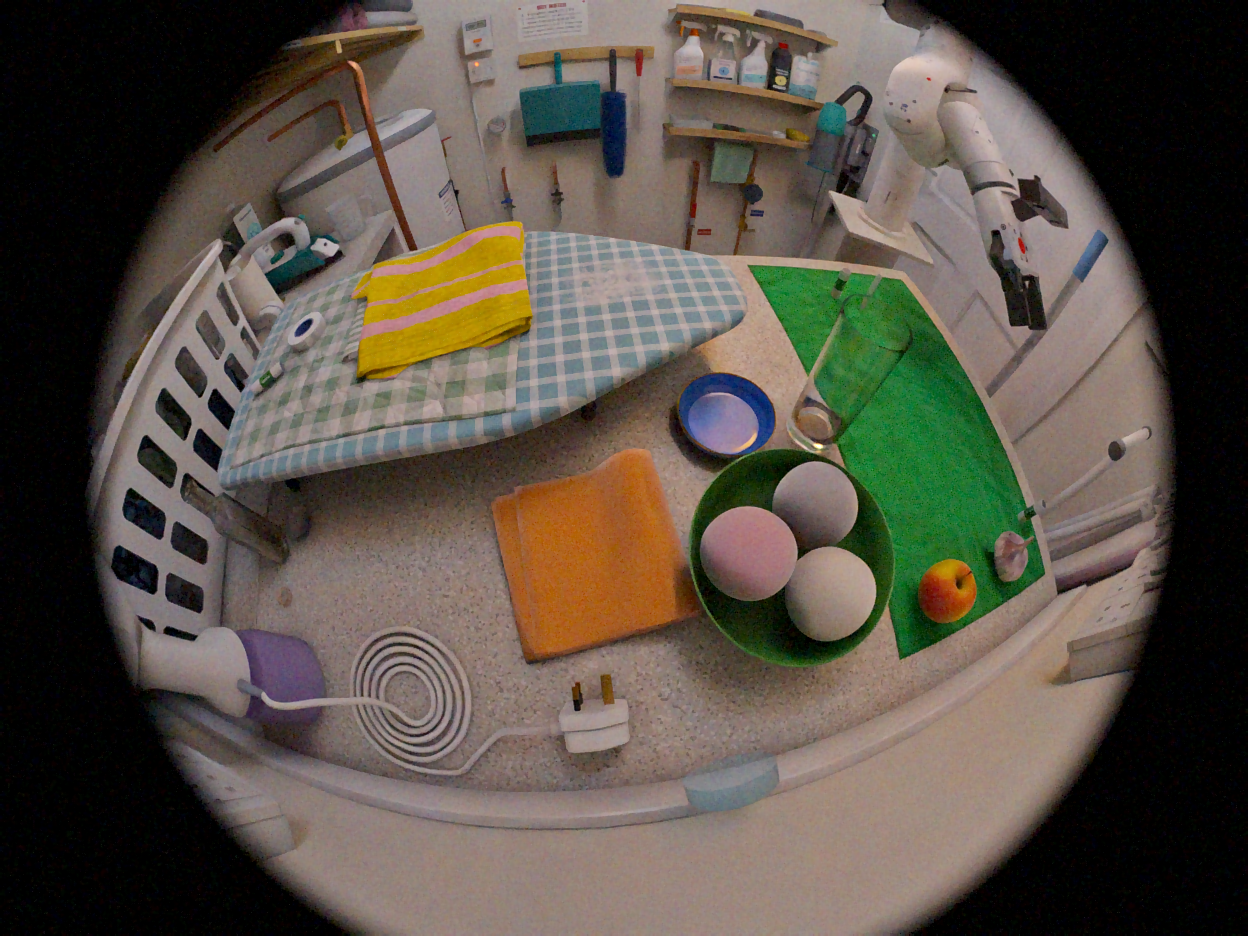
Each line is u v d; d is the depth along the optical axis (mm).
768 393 410
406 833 145
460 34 555
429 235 863
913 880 52
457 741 249
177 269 314
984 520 340
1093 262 212
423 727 252
